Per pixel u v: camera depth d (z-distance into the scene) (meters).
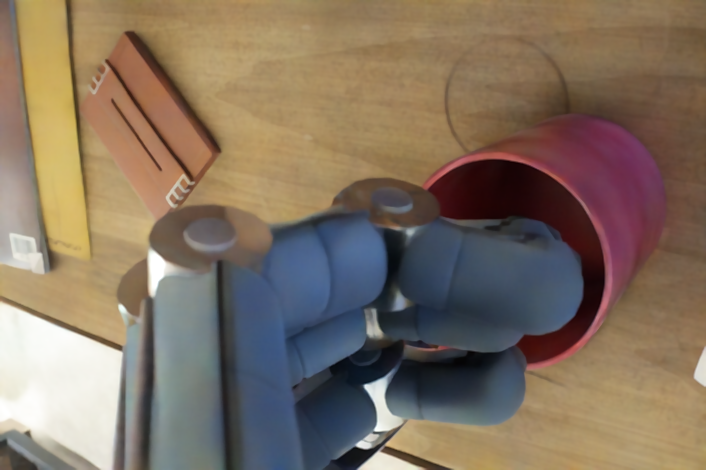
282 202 0.442
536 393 0.386
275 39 0.413
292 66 0.412
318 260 0.094
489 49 0.350
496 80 0.352
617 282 0.255
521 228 0.119
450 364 0.141
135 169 0.487
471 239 0.100
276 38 0.412
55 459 2.315
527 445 0.398
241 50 0.427
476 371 0.138
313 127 0.415
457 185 0.308
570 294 0.098
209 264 0.086
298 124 0.420
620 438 0.367
